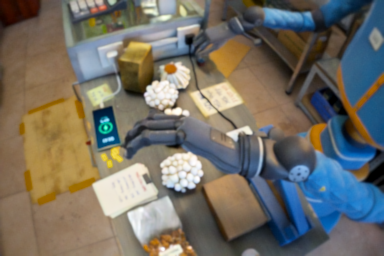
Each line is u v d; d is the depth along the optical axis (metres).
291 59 1.842
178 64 0.872
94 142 0.742
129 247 0.582
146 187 0.665
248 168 0.358
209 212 0.641
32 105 1.781
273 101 1.884
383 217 0.406
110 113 0.791
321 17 0.846
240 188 0.636
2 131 1.638
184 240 0.573
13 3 2.254
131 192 0.655
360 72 0.662
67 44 0.765
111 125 0.766
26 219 1.308
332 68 1.508
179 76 0.817
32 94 1.843
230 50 2.189
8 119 1.700
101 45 0.797
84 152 1.575
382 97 0.583
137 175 0.683
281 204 0.597
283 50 1.899
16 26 2.415
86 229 1.311
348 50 0.767
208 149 0.345
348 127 0.863
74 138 1.629
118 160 0.712
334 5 0.771
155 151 0.734
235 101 0.851
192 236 0.605
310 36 1.495
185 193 0.668
